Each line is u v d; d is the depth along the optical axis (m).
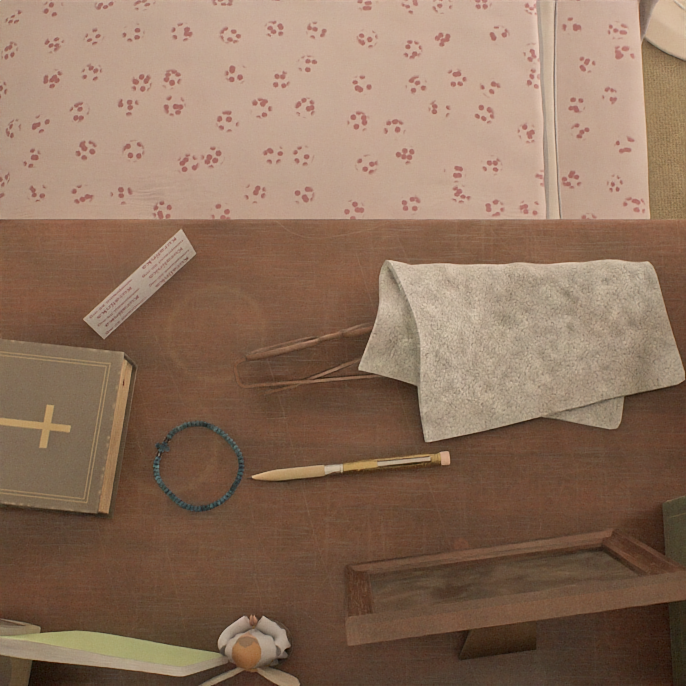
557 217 1.190
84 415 0.678
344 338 0.729
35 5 1.211
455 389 0.703
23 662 0.617
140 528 0.702
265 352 0.687
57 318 0.737
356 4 1.193
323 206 1.132
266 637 0.604
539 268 0.726
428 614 0.540
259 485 0.707
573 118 1.275
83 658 0.547
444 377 0.699
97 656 0.546
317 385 0.722
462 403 0.704
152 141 1.141
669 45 1.872
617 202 1.250
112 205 1.135
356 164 1.142
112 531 0.702
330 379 0.697
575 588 0.542
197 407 0.720
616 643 0.679
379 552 0.695
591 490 0.702
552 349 0.715
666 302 0.730
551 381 0.709
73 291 0.741
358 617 0.541
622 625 0.681
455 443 0.711
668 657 0.676
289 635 0.680
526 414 0.706
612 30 1.299
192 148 1.139
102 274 0.743
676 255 0.738
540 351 0.714
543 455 0.708
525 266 0.724
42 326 0.735
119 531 0.702
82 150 1.145
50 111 1.169
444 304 0.698
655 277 0.722
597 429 0.711
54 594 0.693
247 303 0.736
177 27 1.171
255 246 0.746
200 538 0.700
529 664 0.677
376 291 0.736
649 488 0.701
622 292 0.721
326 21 1.184
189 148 1.139
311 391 0.721
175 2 1.185
